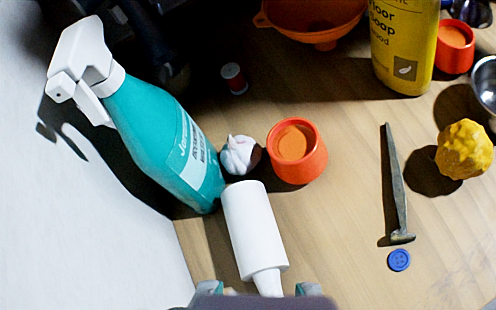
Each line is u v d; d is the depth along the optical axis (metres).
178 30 0.463
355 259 0.349
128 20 0.411
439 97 0.400
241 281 0.378
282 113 0.467
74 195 0.259
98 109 0.245
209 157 0.401
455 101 0.389
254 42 0.550
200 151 0.377
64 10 0.359
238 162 0.411
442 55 0.380
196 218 0.435
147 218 0.377
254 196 0.372
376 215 0.363
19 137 0.219
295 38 0.426
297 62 0.501
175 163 0.330
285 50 0.520
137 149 0.306
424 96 0.408
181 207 0.449
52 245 0.201
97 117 0.250
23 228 0.181
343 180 0.396
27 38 0.288
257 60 0.528
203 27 0.614
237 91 0.503
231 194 0.377
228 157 0.413
